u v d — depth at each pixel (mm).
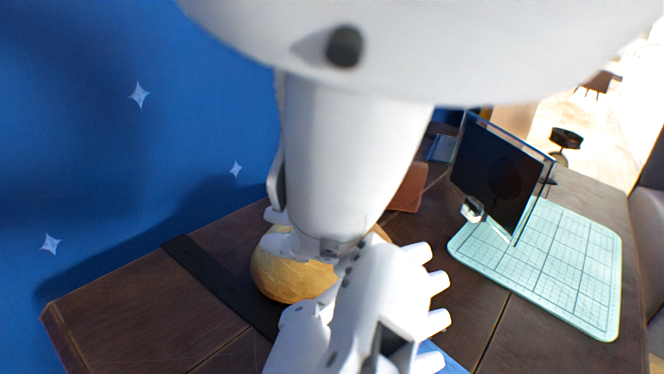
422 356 174
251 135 497
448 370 260
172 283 341
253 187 550
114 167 361
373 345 68
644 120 2482
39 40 253
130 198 393
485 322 315
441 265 386
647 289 547
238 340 290
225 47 399
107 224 383
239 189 527
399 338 74
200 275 350
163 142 395
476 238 428
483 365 274
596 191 593
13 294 325
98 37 290
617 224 489
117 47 308
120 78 324
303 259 168
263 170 550
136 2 300
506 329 307
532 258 397
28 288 336
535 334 301
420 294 81
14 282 321
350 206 80
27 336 354
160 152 397
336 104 58
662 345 476
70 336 277
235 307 317
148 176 399
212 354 278
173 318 305
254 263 320
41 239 329
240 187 527
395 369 69
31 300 344
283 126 87
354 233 96
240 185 525
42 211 319
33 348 365
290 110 68
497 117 1059
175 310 313
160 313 308
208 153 453
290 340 116
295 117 67
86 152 330
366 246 111
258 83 464
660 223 643
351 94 56
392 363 71
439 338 299
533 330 305
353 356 65
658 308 480
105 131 336
